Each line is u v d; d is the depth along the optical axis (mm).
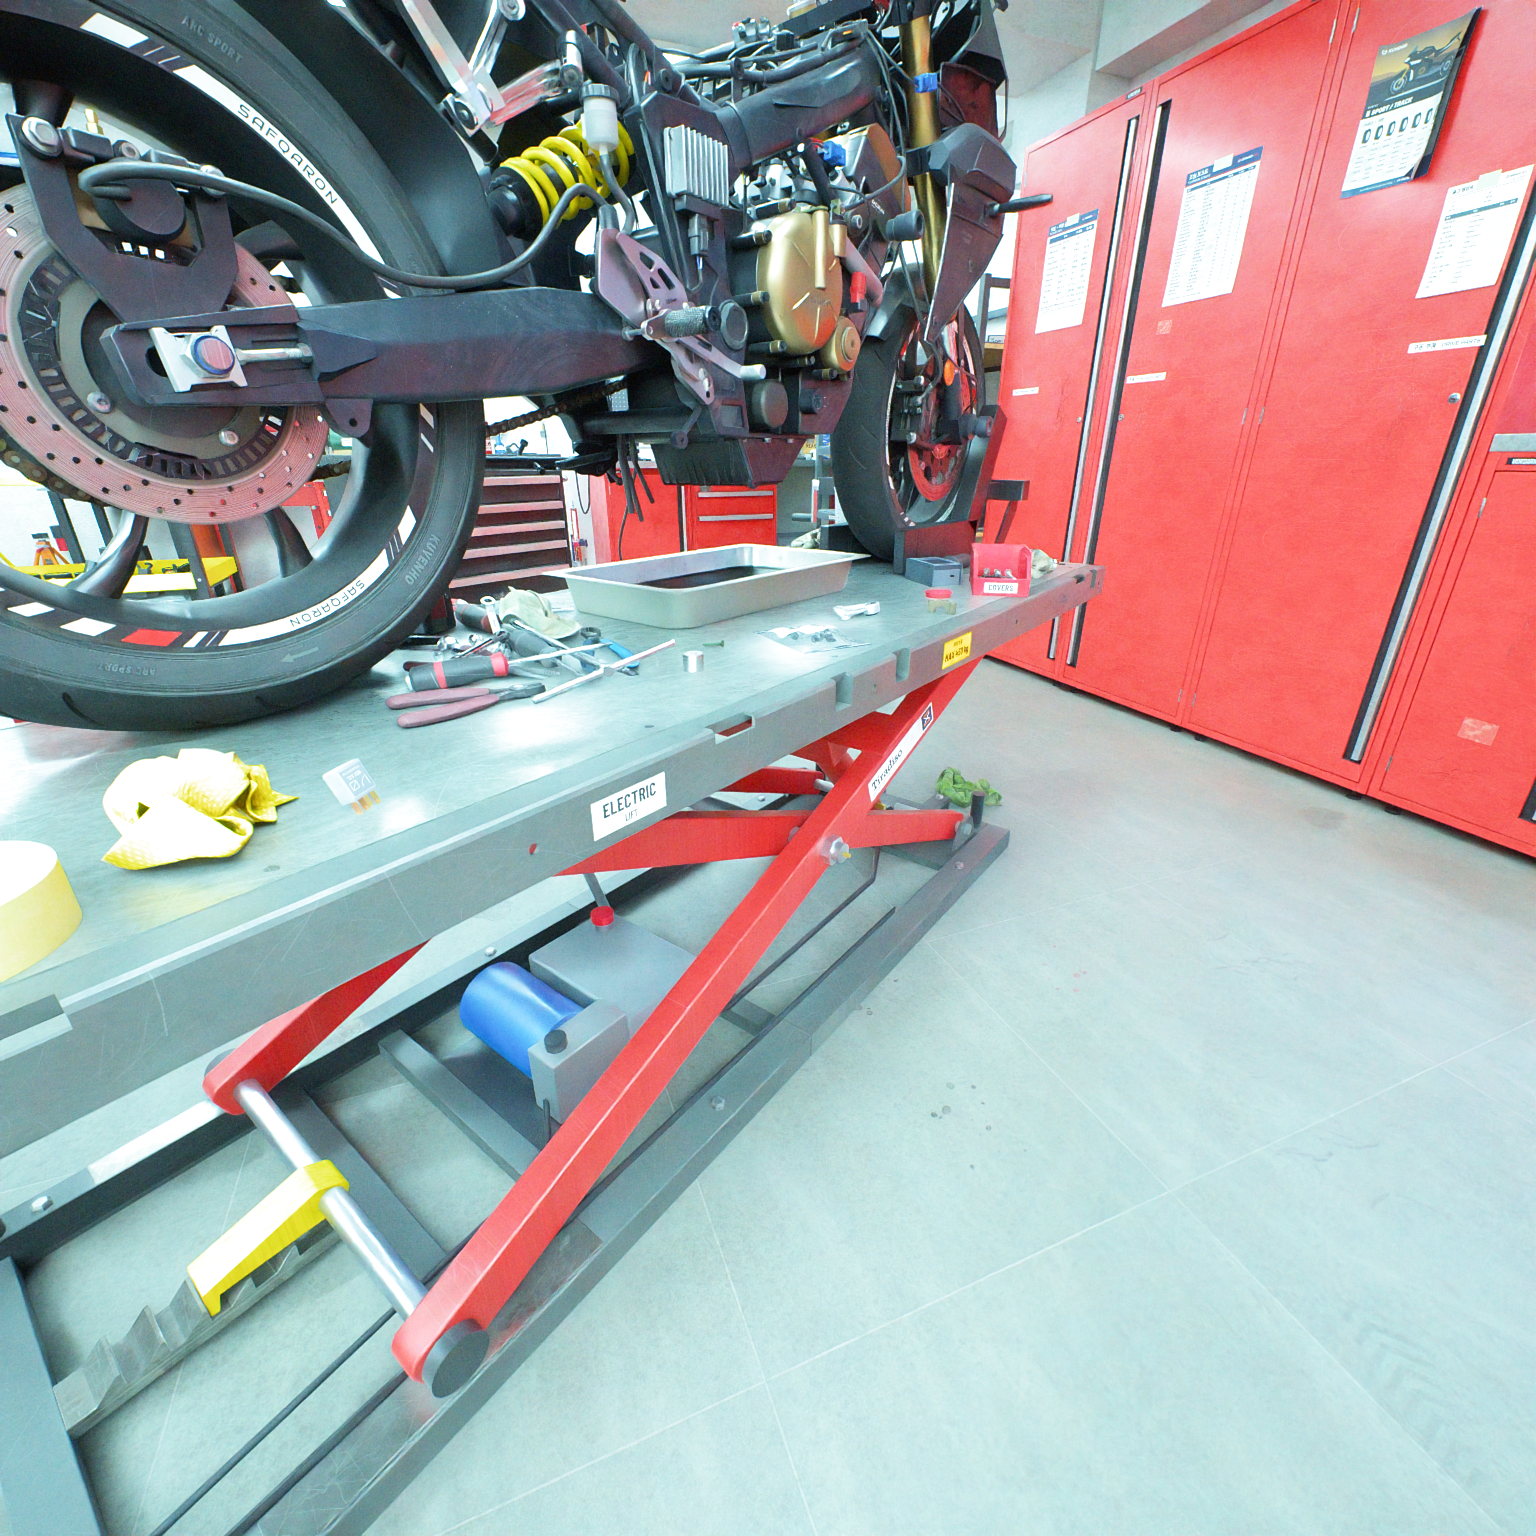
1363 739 2030
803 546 1785
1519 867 1770
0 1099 346
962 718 2783
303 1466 684
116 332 507
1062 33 2734
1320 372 2002
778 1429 757
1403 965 1435
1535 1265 906
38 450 534
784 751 811
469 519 809
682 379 896
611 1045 1101
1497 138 1610
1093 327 2666
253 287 610
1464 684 1813
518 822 546
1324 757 2143
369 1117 1117
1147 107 2348
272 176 632
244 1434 756
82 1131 1096
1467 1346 824
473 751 655
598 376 826
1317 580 2088
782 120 927
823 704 853
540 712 754
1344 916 1587
